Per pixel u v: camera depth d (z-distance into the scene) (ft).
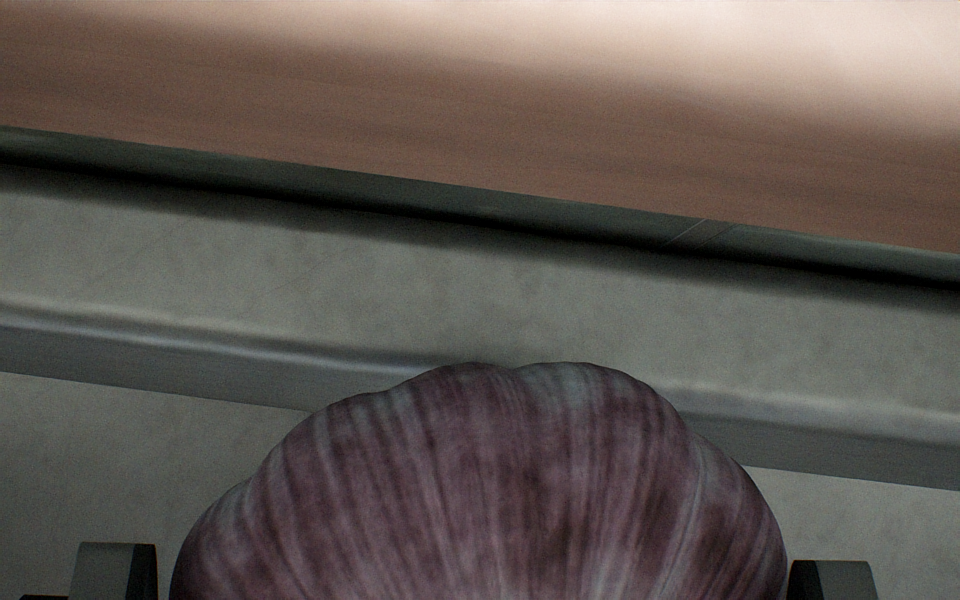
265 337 0.870
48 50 0.241
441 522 0.720
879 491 1.174
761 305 0.890
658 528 0.733
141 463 1.135
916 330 0.896
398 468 0.732
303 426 0.764
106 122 0.280
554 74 0.238
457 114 0.250
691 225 0.853
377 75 0.240
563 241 0.893
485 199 0.851
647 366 0.883
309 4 0.234
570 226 0.890
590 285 0.884
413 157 0.280
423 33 0.236
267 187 0.883
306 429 0.760
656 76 0.238
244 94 0.253
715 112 0.242
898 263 0.883
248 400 1.105
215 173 0.864
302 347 0.872
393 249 0.877
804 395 0.889
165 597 1.130
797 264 0.917
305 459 0.746
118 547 0.740
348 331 0.872
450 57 0.237
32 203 0.864
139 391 1.138
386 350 0.875
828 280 0.898
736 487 0.765
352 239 0.876
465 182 0.293
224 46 0.237
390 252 0.877
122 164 0.868
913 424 0.895
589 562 0.721
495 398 0.745
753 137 0.245
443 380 0.759
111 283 0.864
